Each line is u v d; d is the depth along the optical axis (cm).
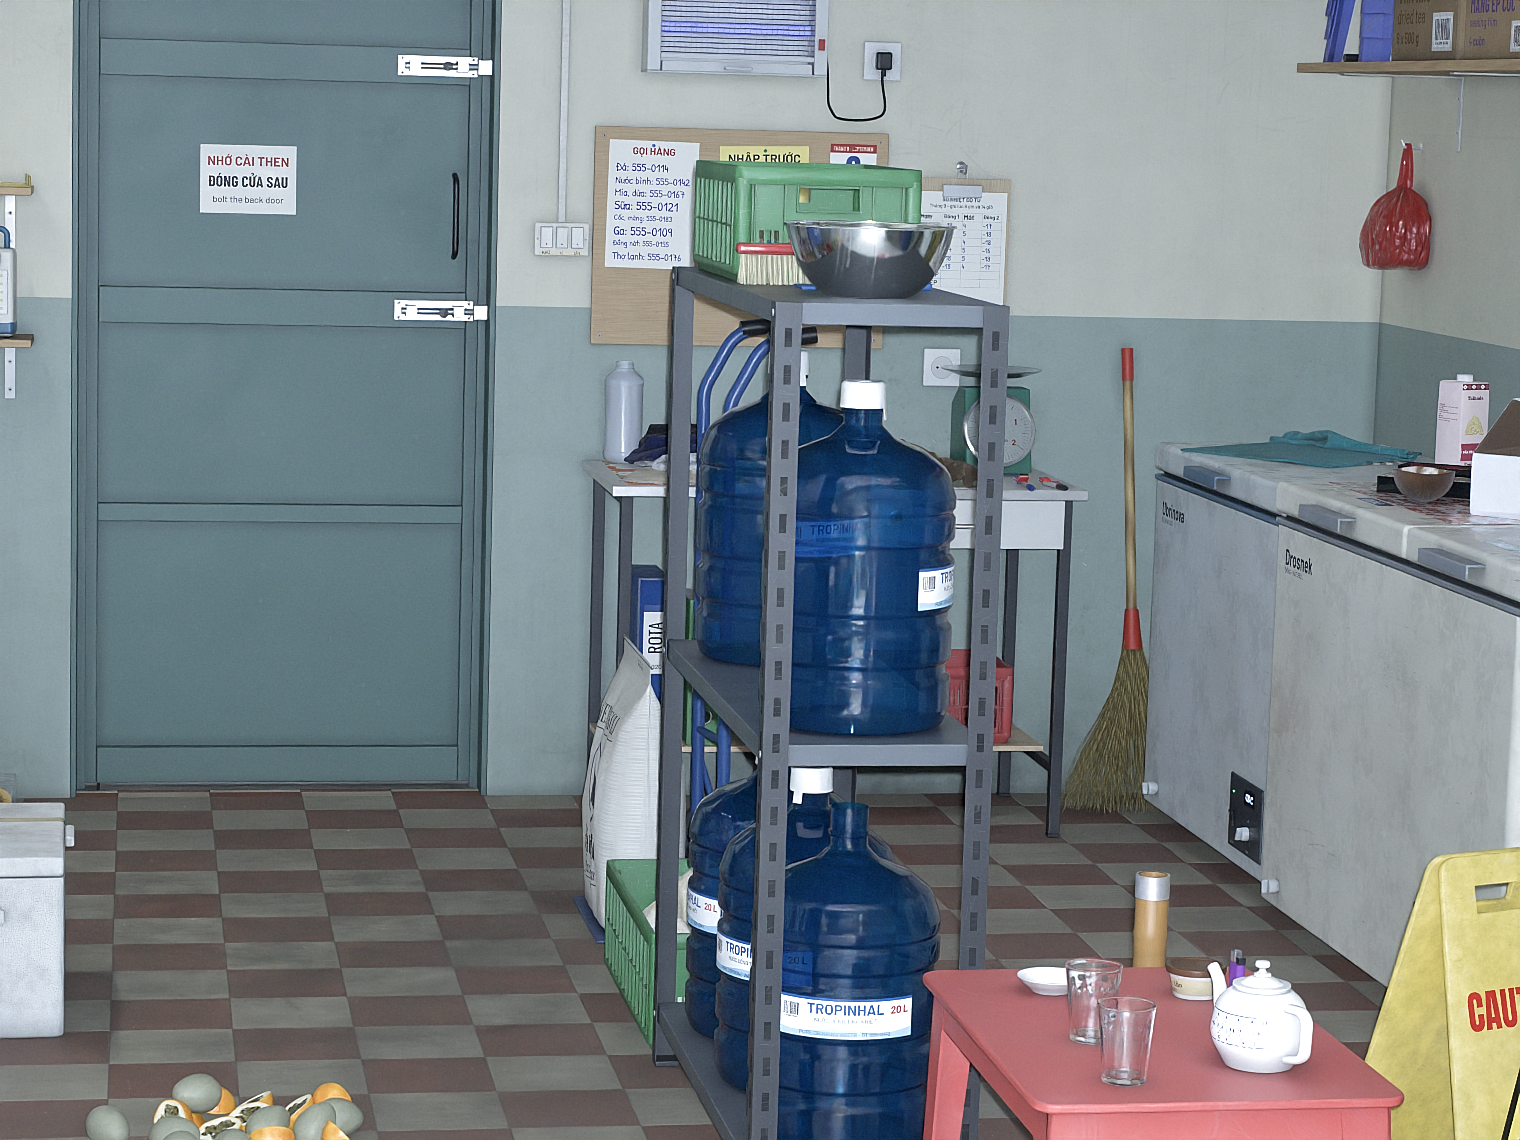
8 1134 528.6
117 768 790.7
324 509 790.7
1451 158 770.0
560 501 787.8
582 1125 541.7
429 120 785.9
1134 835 770.7
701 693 533.3
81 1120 536.8
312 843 739.1
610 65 776.6
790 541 475.0
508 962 641.9
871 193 518.9
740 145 782.6
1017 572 803.3
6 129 756.8
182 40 771.9
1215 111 801.1
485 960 642.9
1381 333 812.7
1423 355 786.0
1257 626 703.8
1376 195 810.1
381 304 786.8
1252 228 806.2
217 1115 541.4
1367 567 629.3
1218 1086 405.0
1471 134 758.5
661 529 792.5
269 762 796.3
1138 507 810.5
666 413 789.1
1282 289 809.3
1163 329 805.9
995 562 480.2
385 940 656.0
